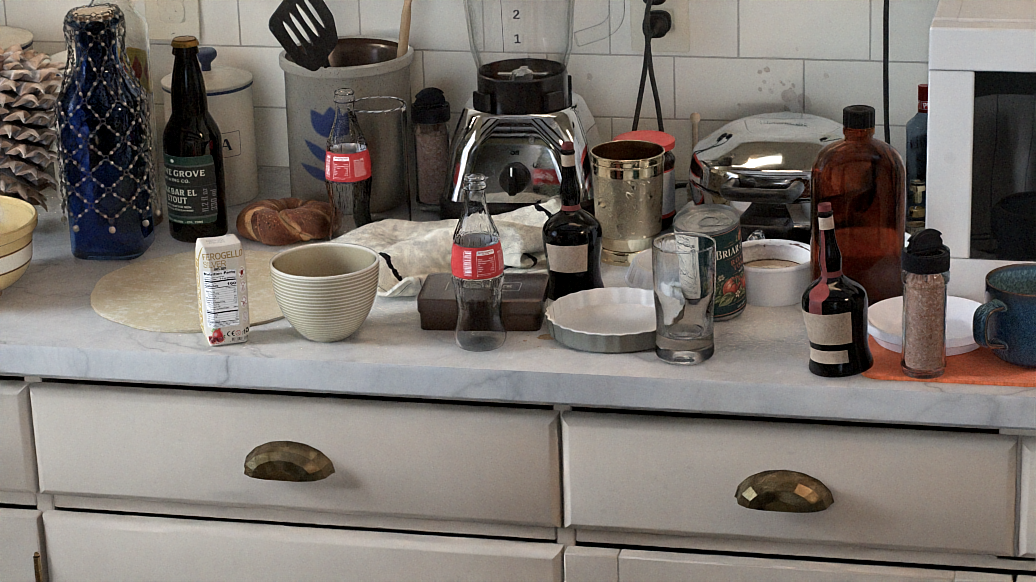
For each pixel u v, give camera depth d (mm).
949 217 2581
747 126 2844
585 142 2884
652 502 2554
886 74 2877
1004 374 2450
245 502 2655
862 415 2450
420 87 3119
